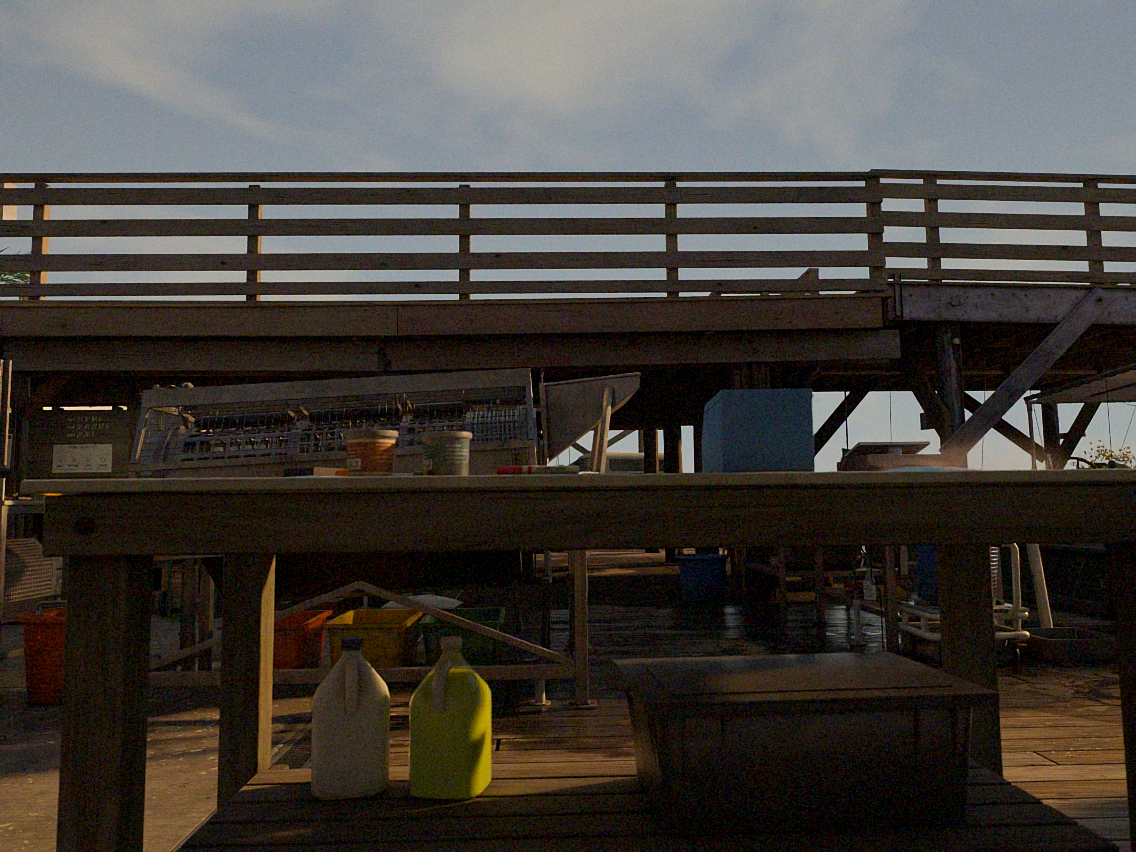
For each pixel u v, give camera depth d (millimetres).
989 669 1903
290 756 2840
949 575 1943
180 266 6855
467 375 3752
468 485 1239
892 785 1453
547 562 4246
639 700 1446
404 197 6973
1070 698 3502
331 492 1241
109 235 6861
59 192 6875
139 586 1292
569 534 1244
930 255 7681
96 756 1229
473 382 3750
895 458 5019
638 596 7495
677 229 7028
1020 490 1274
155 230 6875
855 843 1387
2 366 3899
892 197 7725
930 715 1461
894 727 1455
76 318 6787
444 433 1373
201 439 3737
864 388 12110
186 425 4101
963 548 1926
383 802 1604
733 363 7471
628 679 1591
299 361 7072
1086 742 2870
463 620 3462
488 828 1469
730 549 9445
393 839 1429
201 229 6889
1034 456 7462
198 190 6918
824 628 5495
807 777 1440
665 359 7182
